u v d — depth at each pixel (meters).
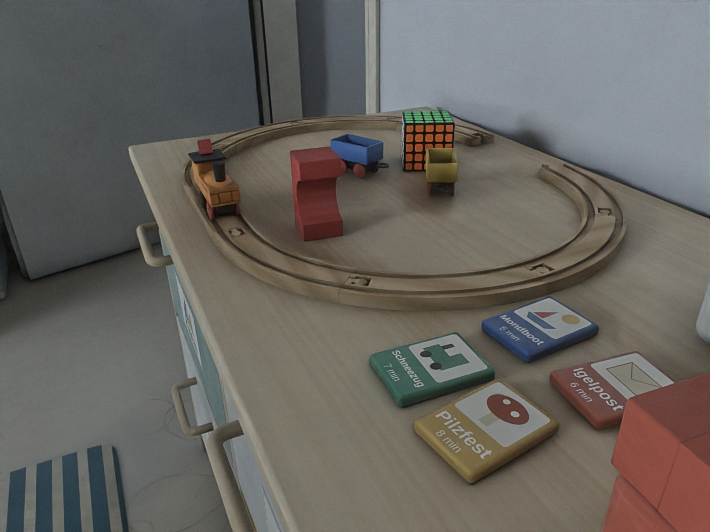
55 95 1.618
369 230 0.588
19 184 1.641
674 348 0.409
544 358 0.401
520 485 0.307
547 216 0.612
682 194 0.652
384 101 1.246
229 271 0.517
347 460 0.323
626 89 0.689
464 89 0.978
